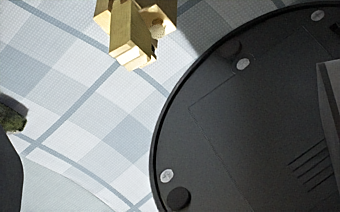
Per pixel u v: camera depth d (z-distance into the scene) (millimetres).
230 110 226
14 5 243
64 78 268
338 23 225
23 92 274
